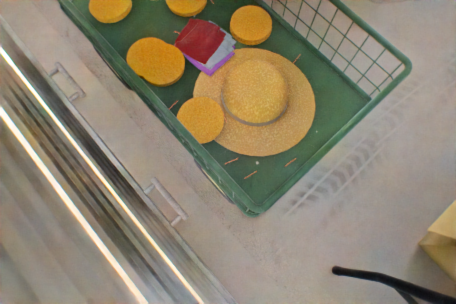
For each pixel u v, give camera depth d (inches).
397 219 40.06
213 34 33.97
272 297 37.51
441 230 33.56
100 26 35.63
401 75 24.88
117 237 21.87
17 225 12.72
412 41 47.39
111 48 25.52
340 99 33.14
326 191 41.06
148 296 18.51
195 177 41.56
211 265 38.51
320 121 32.45
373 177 41.58
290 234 39.55
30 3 49.24
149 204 39.05
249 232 39.61
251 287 37.82
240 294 37.60
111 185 30.84
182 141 31.14
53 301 11.31
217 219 40.05
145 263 22.21
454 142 42.94
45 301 11.09
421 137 43.13
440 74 45.84
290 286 37.85
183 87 33.50
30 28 47.95
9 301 9.34
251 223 39.92
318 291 37.70
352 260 38.68
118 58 25.26
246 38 34.32
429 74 45.84
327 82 33.69
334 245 39.18
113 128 43.44
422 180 41.47
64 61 46.36
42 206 15.92
